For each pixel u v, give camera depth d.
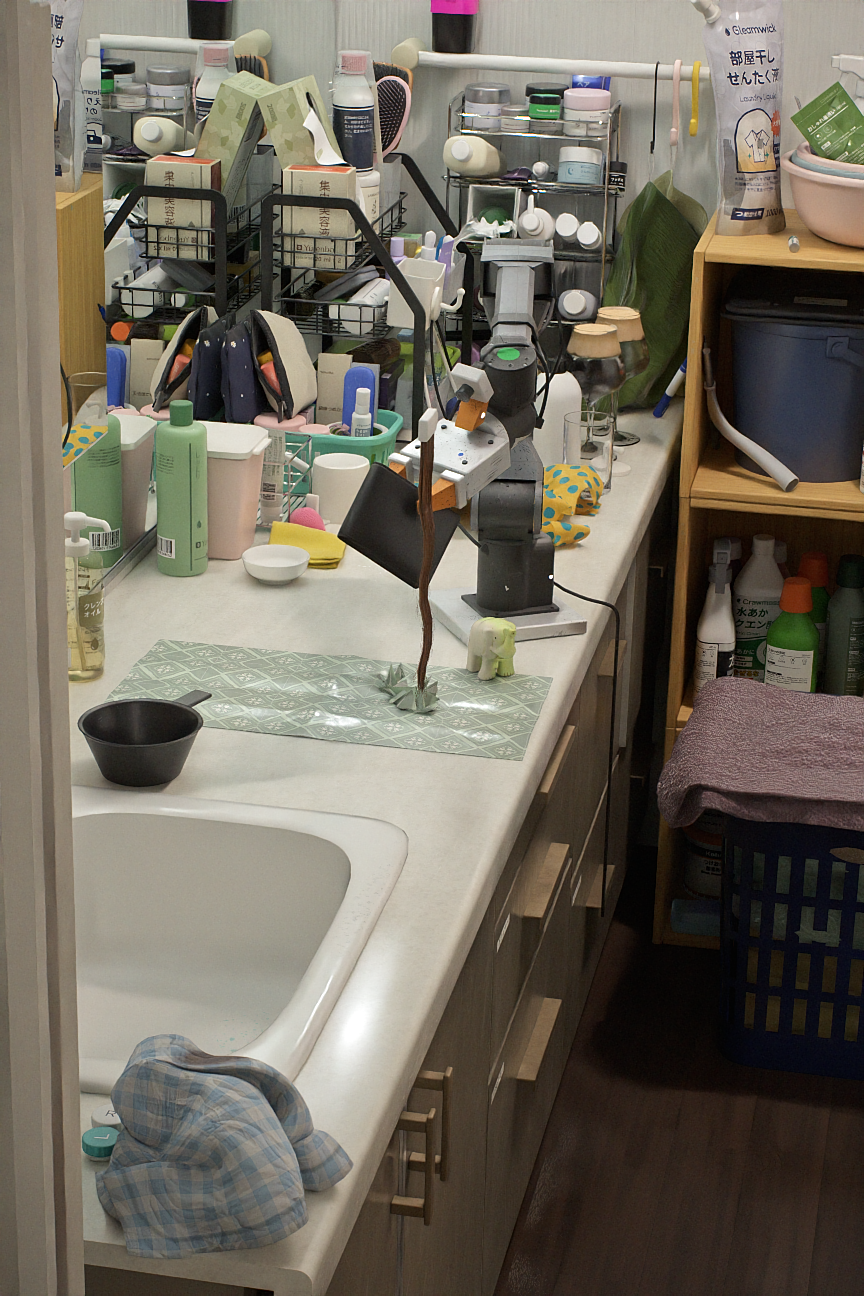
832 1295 3.161
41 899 0.823
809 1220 3.311
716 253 3.628
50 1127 0.854
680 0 3.860
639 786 4.143
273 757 2.693
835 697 3.771
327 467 3.395
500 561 3.035
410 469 2.707
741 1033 3.655
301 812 2.546
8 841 0.811
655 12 3.874
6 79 0.727
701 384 3.781
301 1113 1.926
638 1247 3.246
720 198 3.731
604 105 3.837
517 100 3.960
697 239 3.939
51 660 1.034
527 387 2.733
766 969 3.603
